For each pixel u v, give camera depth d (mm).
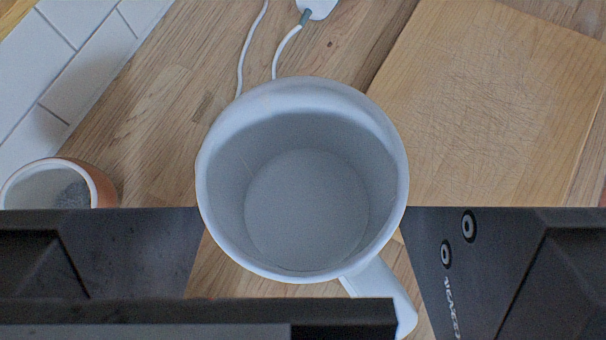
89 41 462
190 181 461
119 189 462
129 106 500
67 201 450
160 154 475
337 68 505
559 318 61
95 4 447
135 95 505
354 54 512
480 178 426
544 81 463
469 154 436
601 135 458
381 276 145
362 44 516
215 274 423
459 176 428
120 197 458
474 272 91
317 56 513
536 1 528
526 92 459
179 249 127
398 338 153
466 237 94
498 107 454
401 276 414
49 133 467
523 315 71
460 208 98
